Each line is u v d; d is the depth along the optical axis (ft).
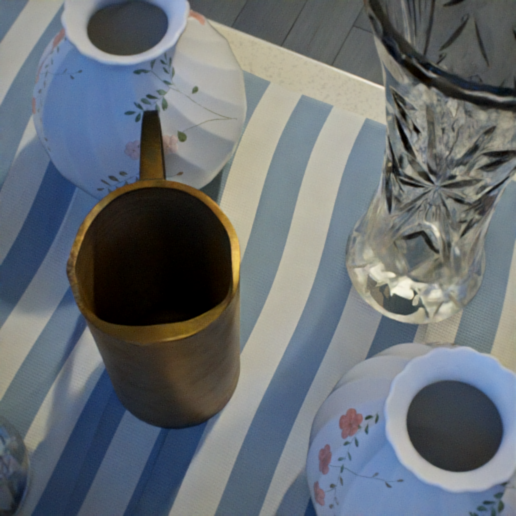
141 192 1.260
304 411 1.531
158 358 1.237
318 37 5.417
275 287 1.612
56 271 1.618
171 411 1.437
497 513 1.219
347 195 1.679
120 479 1.486
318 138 1.720
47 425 1.517
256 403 1.535
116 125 1.438
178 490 1.481
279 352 1.568
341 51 5.383
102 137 1.451
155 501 1.474
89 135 1.453
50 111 1.484
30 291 1.603
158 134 1.295
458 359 1.203
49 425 1.517
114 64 1.360
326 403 1.345
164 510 1.469
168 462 1.497
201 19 1.523
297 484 1.487
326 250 1.639
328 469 1.282
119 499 1.474
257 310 1.596
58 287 1.607
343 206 1.671
